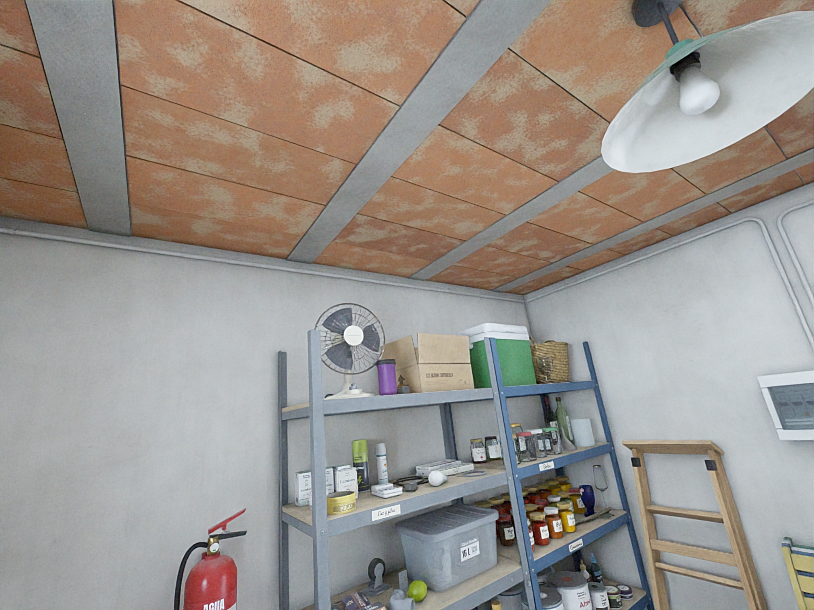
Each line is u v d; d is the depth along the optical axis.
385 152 1.073
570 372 2.350
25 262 1.176
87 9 0.644
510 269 2.142
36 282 1.177
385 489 1.370
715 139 0.753
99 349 1.218
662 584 1.753
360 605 1.219
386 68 0.819
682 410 1.839
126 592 1.089
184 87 0.811
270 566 1.314
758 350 1.624
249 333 1.508
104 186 1.085
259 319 1.548
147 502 1.175
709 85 0.630
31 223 1.213
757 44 0.610
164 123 0.898
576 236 1.795
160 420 1.256
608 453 2.118
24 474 1.042
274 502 1.381
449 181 1.249
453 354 1.672
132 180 1.078
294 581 1.343
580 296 2.333
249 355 1.483
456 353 1.685
